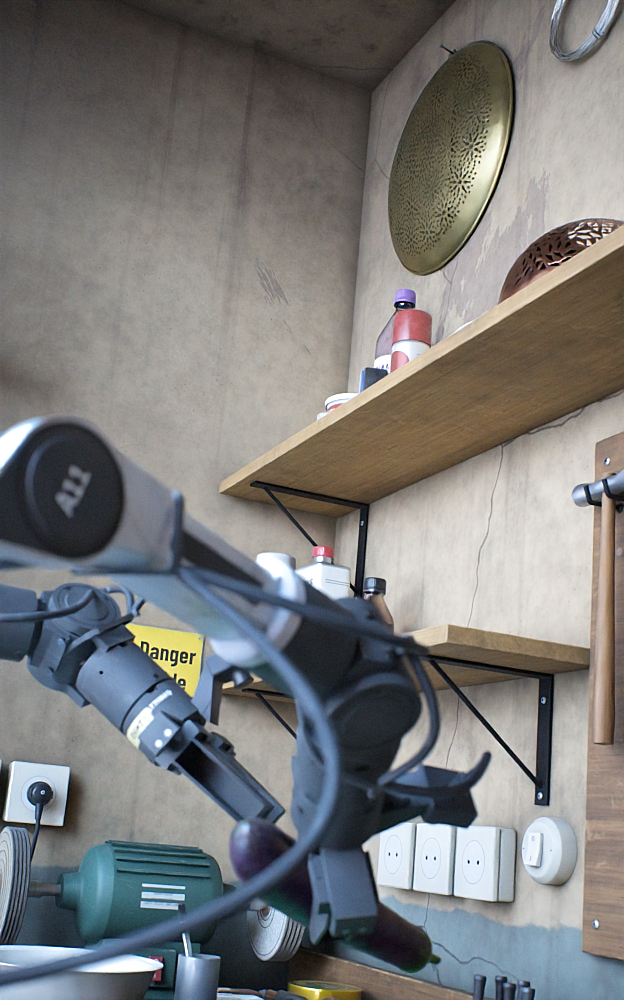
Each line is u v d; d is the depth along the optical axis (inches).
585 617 54.95
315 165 86.77
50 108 79.00
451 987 59.35
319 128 87.54
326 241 85.91
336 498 76.73
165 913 64.34
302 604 21.73
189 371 79.49
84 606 36.79
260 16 82.83
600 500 54.32
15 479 18.79
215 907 15.23
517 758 55.02
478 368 54.47
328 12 81.84
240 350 81.36
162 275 80.03
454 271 72.81
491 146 69.55
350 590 77.96
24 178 77.30
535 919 54.27
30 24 79.58
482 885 56.16
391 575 73.12
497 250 68.49
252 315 82.26
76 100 79.89
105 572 22.63
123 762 72.67
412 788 27.69
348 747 26.94
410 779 30.79
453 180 71.48
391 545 73.84
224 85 84.89
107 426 76.38
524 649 51.74
